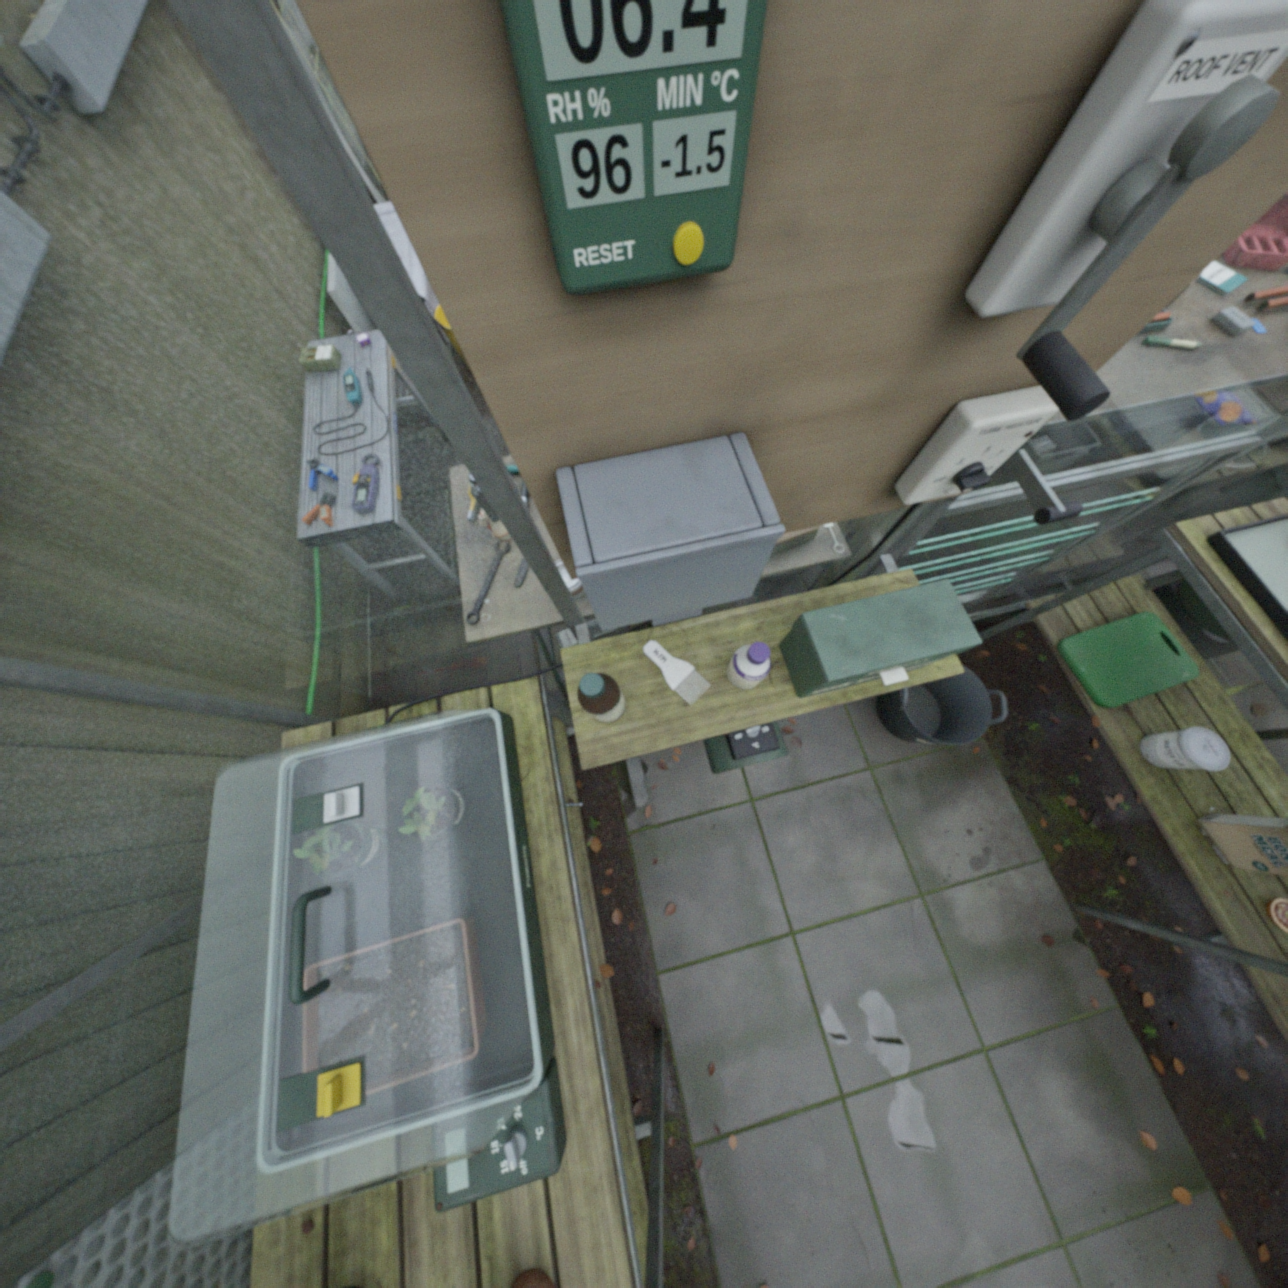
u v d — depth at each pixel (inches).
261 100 6.21
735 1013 48.97
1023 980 49.91
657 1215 27.83
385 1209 21.07
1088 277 9.35
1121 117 7.53
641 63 5.92
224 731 40.05
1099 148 7.90
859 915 52.28
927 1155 44.74
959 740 53.05
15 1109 23.60
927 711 60.86
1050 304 10.91
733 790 57.35
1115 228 8.64
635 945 51.20
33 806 26.84
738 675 22.86
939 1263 42.02
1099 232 9.00
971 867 54.02
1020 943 51.17
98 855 29.29
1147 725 46.20
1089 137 7.94
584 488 13.29
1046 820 55.88
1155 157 8.25
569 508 13.03
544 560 19.41
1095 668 47.30
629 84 6.08
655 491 13.24
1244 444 26.44
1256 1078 46.76
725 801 56.88
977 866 54.06
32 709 27.91
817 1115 45.88
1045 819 55.93
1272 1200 43.45
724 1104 46.22
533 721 29.39
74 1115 25.51
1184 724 46.22
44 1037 25.26
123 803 31.29
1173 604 54.94
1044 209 8.89
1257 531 33.88
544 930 25.12
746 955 50.90
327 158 6.87
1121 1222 42.99
